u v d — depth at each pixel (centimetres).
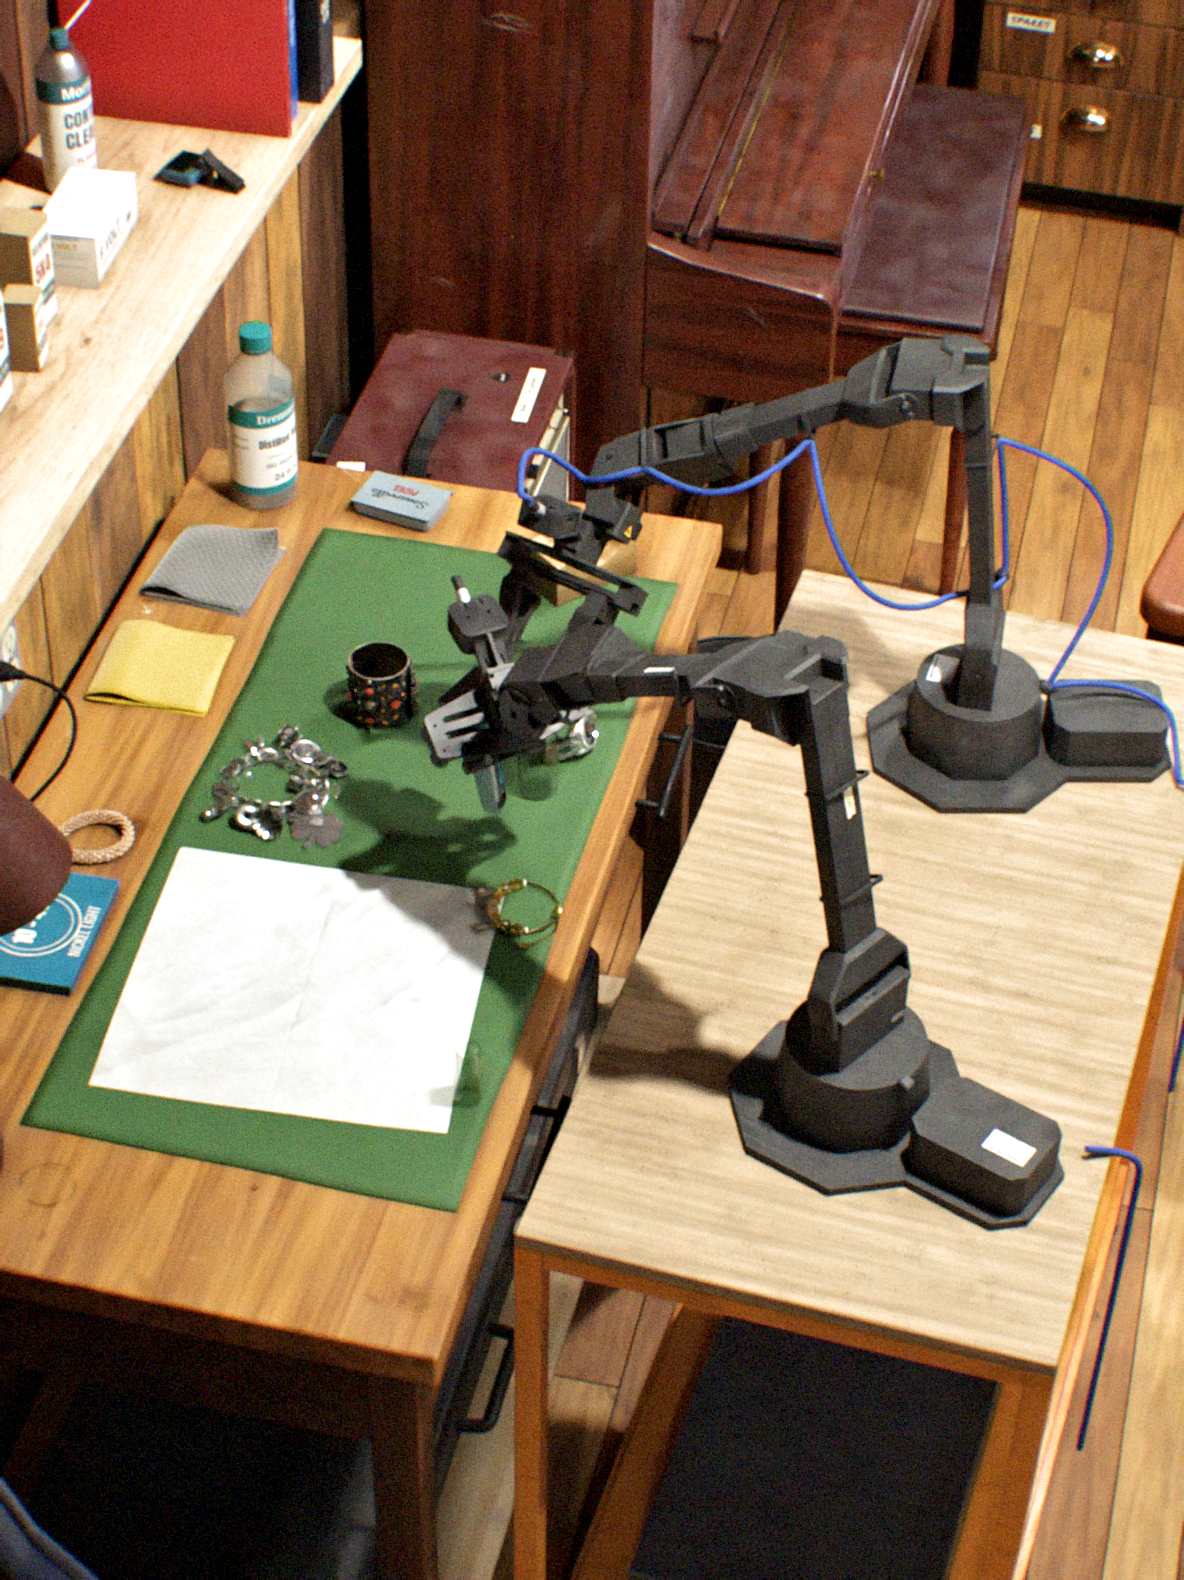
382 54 379.5
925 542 479.7
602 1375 353.4
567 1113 264.1
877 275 444.6
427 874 292.2
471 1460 326.2
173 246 274.2
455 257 396.5
